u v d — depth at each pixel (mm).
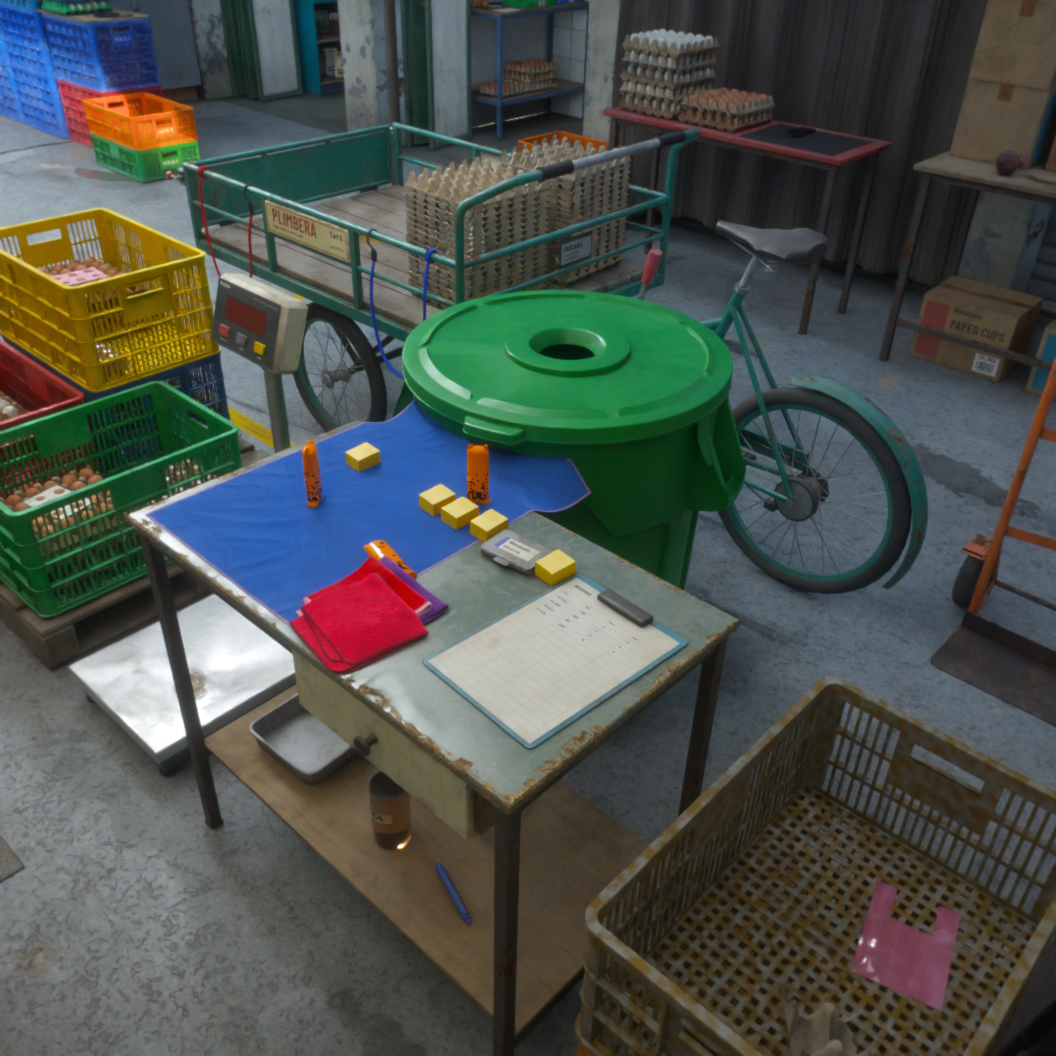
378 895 1741
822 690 1548
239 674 2376
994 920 1490
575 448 1882
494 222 2783
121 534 2528
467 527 1695
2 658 2556
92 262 3178
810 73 4503
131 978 1851
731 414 2124
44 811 2161
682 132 2875
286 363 2098
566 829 1866
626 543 2065
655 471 1968
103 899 1986
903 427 3695
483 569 1599
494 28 7229
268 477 1814
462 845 1831
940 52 4126
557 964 1642
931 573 2946
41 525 2513
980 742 2389
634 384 1992
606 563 1620
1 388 3217
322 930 1938
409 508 1740
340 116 7651
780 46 4526
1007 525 2544
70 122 6789
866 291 4837
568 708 1340
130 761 2281
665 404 1918
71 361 2968
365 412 3701
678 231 5540
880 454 2493
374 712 1352
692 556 2990
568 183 2963
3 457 2708
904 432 3663
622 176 3140
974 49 4009
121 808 2171
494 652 1430
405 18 6524
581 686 1376
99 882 2018
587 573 1596
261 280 4783
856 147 4108
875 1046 1329
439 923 1699
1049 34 3481
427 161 6638
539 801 1919
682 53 4323
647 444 1916
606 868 1797
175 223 5452
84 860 2060
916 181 4422
